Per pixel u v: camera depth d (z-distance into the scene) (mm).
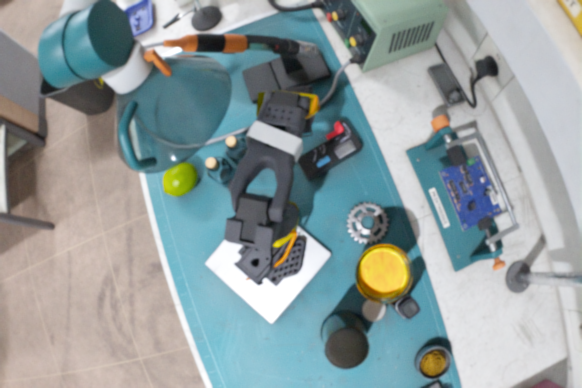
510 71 446
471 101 617
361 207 601
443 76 625
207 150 645
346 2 558
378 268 484
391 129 623
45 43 210
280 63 641
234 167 635
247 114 648
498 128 605
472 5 193
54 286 1485
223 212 626
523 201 581
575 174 160
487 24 189
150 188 646
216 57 674
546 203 474
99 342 1424
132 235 1479
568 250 438
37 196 1568
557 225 456
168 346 1395
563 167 170
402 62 640
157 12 716
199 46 460
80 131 1590
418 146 603
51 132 1616
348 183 613
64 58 217
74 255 1496
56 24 211
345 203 609
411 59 640
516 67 181
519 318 551
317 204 613
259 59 664
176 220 632
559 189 427
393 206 601
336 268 595
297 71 635
